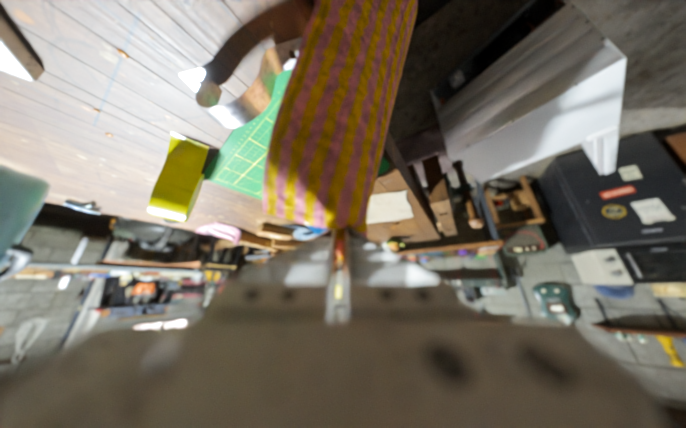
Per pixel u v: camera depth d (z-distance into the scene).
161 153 0.278
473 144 0.754
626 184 1.270
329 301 0.061
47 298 2.392
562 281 1.706
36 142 0.253
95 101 0.199
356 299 0.057
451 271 2.244
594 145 0.837
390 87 0.164
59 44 0.153
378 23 0.159
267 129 0.235
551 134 0.710
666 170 1.191
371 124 0.134
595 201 1.331
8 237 0.101
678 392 1.263
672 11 0.735
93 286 2.636
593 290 1.589
